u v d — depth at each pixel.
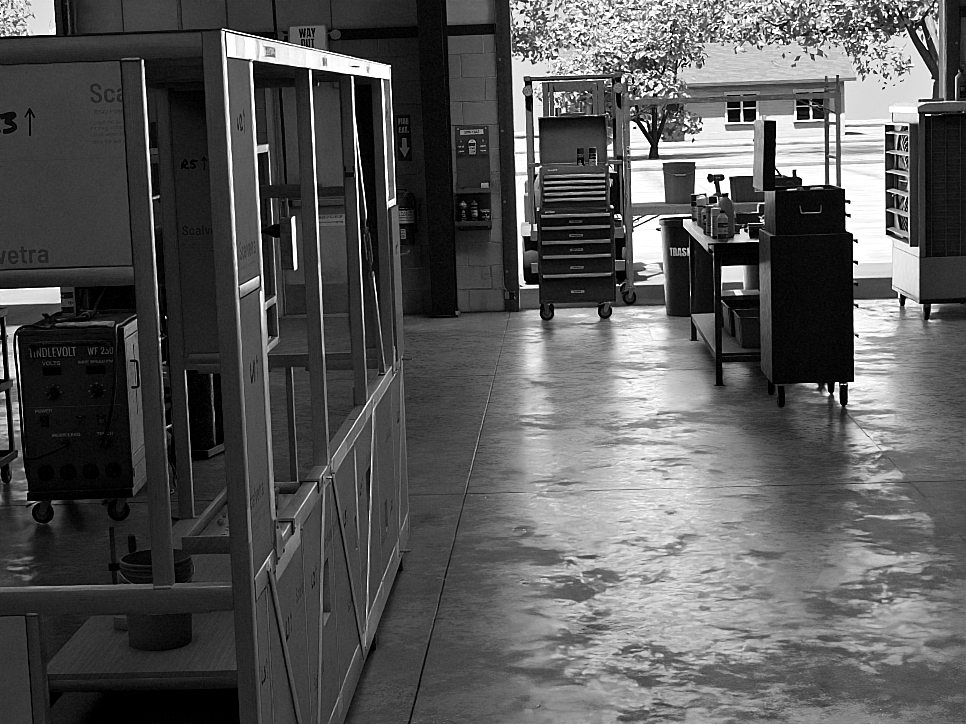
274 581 4.090
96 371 8.244
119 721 5.611
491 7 16.212
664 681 5.811
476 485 8.916
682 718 5.458
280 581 4.197
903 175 14.815
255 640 3.846
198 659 5.563
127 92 3.677
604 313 15.554
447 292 16.022
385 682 5.901
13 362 14.099
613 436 10.091
